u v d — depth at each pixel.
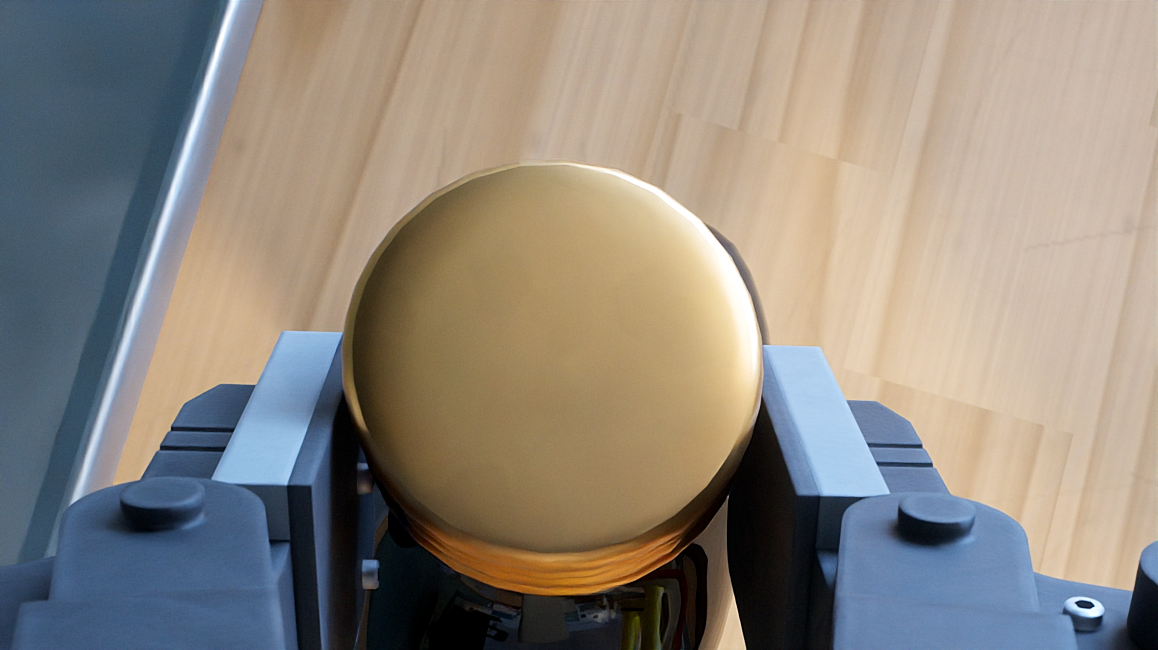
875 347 0.265
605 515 0.117
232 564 0.093
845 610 0.082
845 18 0.270
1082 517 0.265
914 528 0.102
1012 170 0.270
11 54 0.253
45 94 0.253
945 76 0.270
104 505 0.100
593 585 0.130
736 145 0.266
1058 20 0.273
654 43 0.266
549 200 0.119
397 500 0.118
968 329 0.267
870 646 0.078
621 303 0.118
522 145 0.263
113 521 0.098
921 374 0.265
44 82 0.253
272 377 0.125
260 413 0.118
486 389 0.117
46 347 0.250
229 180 0.258
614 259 0.119
